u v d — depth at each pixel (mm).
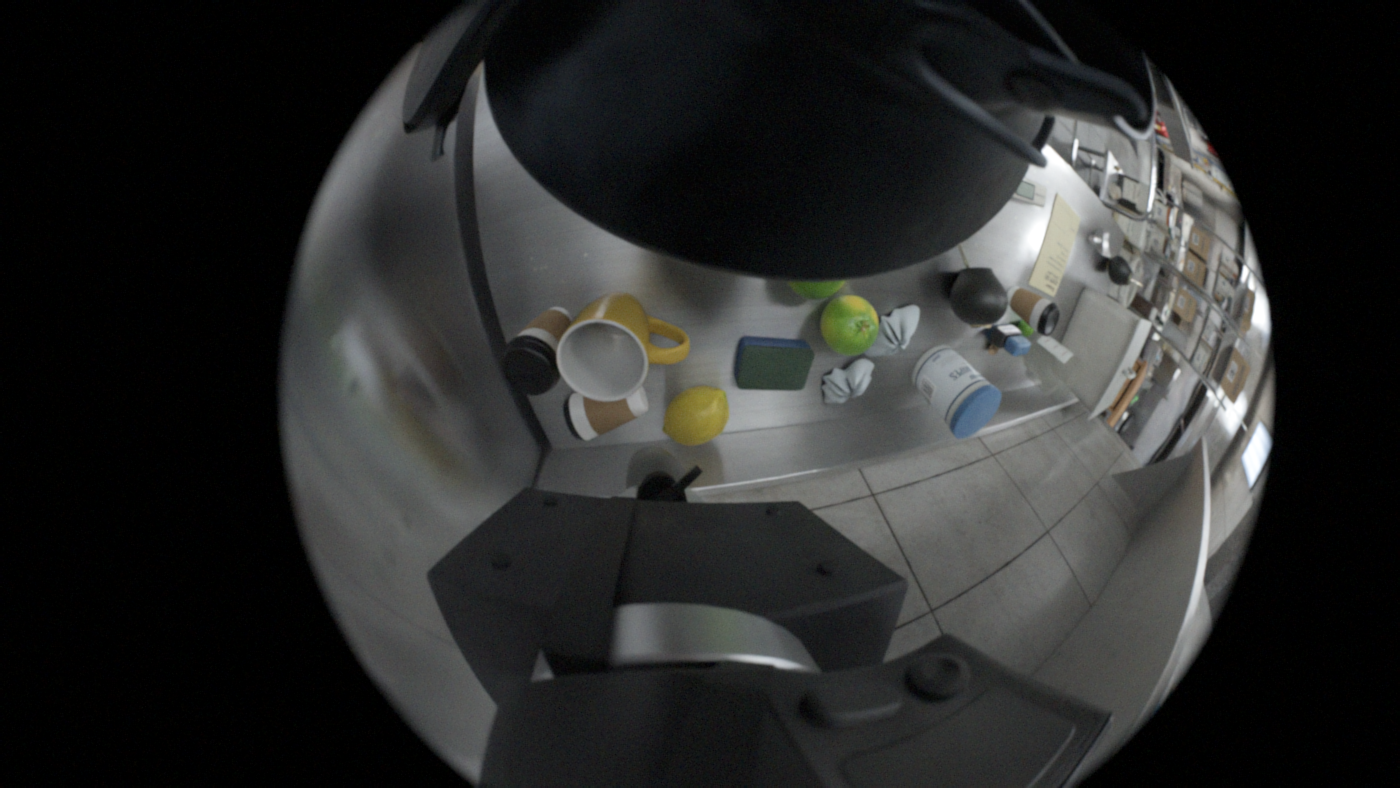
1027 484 463
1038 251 422
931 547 376
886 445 501
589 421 341
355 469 56
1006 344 482
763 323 394
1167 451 2025
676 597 59
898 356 492
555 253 265
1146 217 375
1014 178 70
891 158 51
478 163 160
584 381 274
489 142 152
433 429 166
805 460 466
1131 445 2907
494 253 233
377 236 65
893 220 70
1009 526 393
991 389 398
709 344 392
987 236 383
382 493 82
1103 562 292
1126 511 368
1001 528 392
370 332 81
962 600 305
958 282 394
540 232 244
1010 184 72
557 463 403
